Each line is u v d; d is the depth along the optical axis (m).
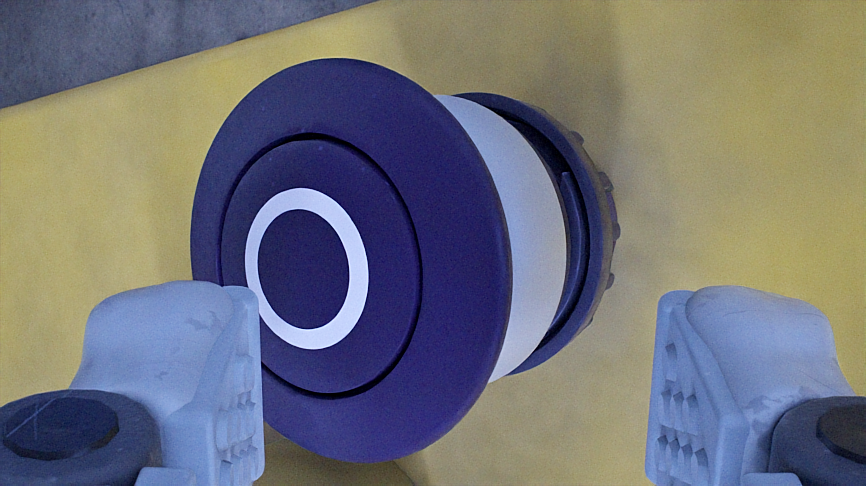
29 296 0.219
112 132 0.205
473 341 0.123
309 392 0.134
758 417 0.100
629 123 0.156
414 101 0.125
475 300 0.122
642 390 0.159
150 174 0.201
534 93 0.163
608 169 0.159
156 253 0.202
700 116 0.151
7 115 0.219
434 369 0.125
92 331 0.112
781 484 0.092
